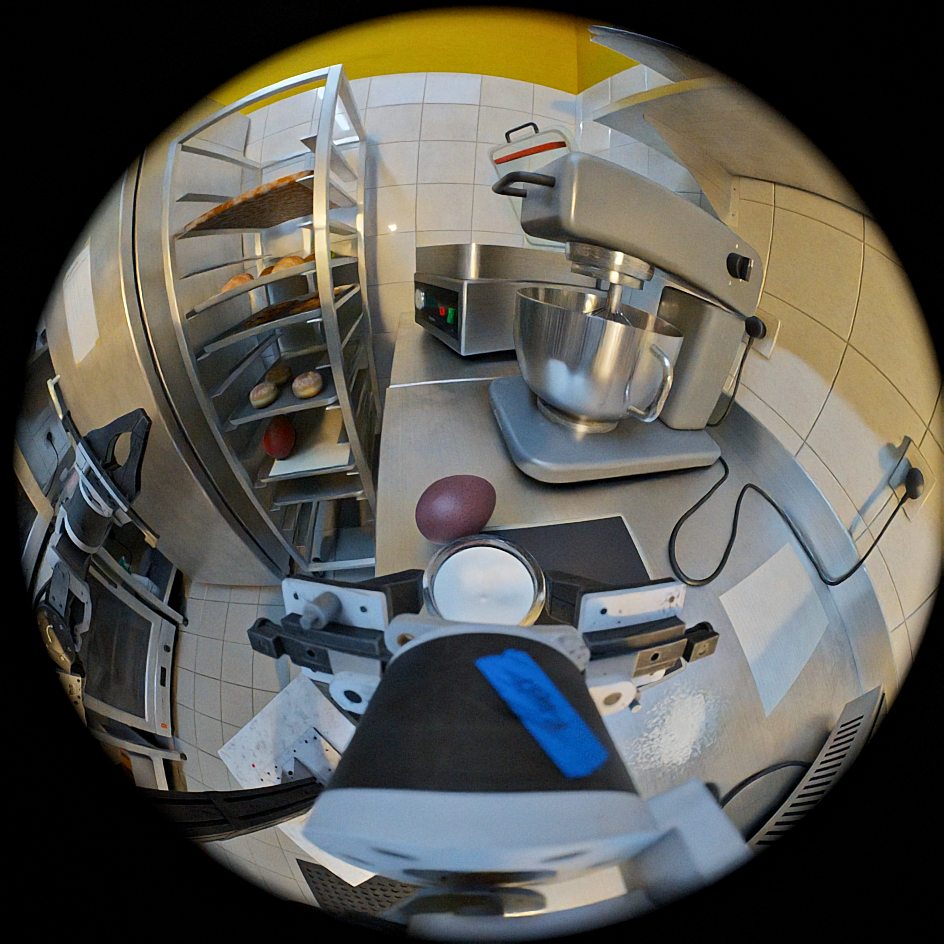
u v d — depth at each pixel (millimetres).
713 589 225
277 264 380
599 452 321
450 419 416
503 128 461
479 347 562
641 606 84
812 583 198
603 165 122
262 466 714
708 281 202
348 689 59
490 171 608
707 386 318
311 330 899
